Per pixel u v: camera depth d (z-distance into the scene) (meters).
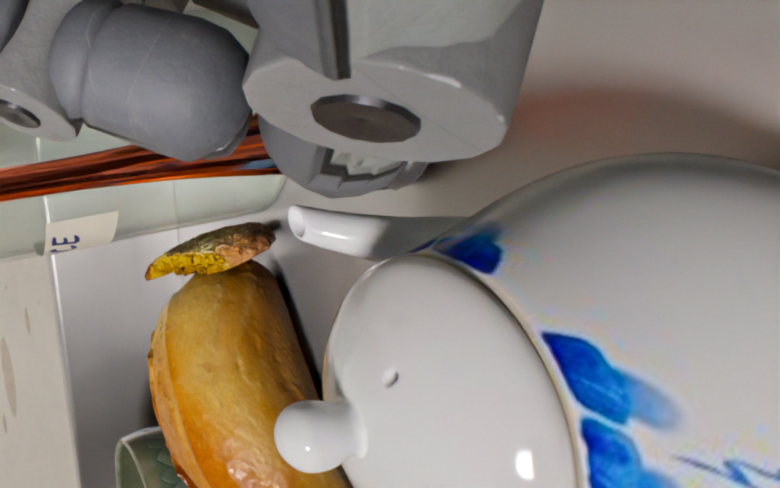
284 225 0.388
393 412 0.138
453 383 0.129
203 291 0.377
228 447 0.342
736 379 0.117
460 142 0.053
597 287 0.127
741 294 0.120
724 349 0.118
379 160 0.071
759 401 0.115
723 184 0.133
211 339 0.358
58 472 0.628
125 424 0.594
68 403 0.587
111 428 0.593
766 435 0.115
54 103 0.081
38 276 0.587
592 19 0.194
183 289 0.394
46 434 0.619
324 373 0.166
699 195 0.132
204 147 0.078
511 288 0.132
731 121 0.164
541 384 0.122
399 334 0.140
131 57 0.076
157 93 0.075
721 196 0.131
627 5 0.184
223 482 0.346
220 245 0.376
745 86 0.160
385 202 0.297
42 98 0.080
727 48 0.163
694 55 0.170
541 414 0.121
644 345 0.121
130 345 0.580
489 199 0.240
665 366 0.119
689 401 0.118
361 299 0.155
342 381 0.153
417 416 0.134
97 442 0.594
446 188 0.260
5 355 0.598
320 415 0.146
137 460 0.463
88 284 0.563
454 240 0.150
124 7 0.079
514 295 0.131
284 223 0.387
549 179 0.157
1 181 0.258
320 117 0.056
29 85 0.080
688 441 0.117
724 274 0.122
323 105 0.054
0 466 0.619
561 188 0.149
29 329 0.596
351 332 0.153
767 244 0.122
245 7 0.083
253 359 0.349
